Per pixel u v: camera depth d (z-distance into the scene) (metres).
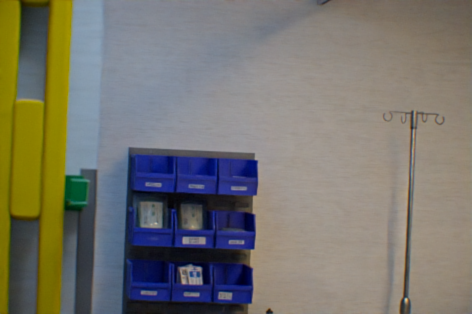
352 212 5.079
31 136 1.811
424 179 5.123
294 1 5.046
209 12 4.996
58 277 1.796
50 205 1.802
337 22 5.071
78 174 1.888
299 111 5.048
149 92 4.962
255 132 5.023
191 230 4.753
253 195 4.799
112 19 4.941
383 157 5.098
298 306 5.047
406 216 5.112
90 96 1.890
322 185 5.061
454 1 5.142
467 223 5.149
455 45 5.142
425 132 5.123
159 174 4.736
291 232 5.043
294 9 5.046
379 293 5.095
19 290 1.875
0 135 1.808
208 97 4.996
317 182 5.058
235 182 4.788
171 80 4.975
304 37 5.051
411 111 4.825
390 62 5.102
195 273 4.839
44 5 1.843
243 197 4.995
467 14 5.150
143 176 4.727
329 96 5.066
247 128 5.018
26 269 1.876
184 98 4.982
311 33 5.055
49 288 1.790
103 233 4.936
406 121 5.112
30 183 1.804
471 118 5.152
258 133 5.024
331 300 5.067
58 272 1.797
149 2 4.962
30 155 1.808
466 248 5.149
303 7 5.051
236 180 4.777
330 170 5.066
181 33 4.980
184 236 4.760
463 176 5.147
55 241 1.798
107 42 4.938
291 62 5.044
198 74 4.990
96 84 1.892
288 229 5.041
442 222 5.134
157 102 4.967
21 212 1.798
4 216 1.797
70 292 1.886
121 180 4.946
